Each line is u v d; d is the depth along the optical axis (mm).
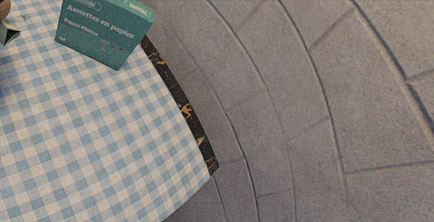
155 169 476
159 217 411
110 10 451
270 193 284
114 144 509
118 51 545
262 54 336
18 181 459
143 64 635
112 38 519
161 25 714
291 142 231
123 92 583
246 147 431
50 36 667
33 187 454
